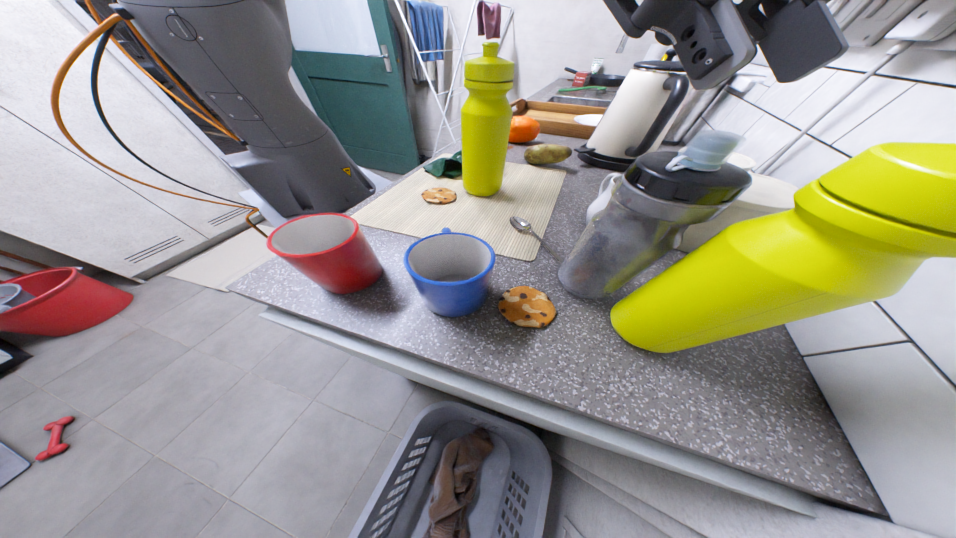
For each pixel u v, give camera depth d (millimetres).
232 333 1098
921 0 264
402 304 274
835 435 194
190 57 316
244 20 318
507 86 301
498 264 325
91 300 1067
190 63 322
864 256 104
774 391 217
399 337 245
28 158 879
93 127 972
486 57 283
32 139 873
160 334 1087
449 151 622
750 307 139
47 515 684
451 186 478
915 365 174
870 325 203
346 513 702
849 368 205
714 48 109
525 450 707
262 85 365
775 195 277
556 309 275
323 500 720
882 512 162
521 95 1868
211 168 1339
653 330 203
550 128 735
